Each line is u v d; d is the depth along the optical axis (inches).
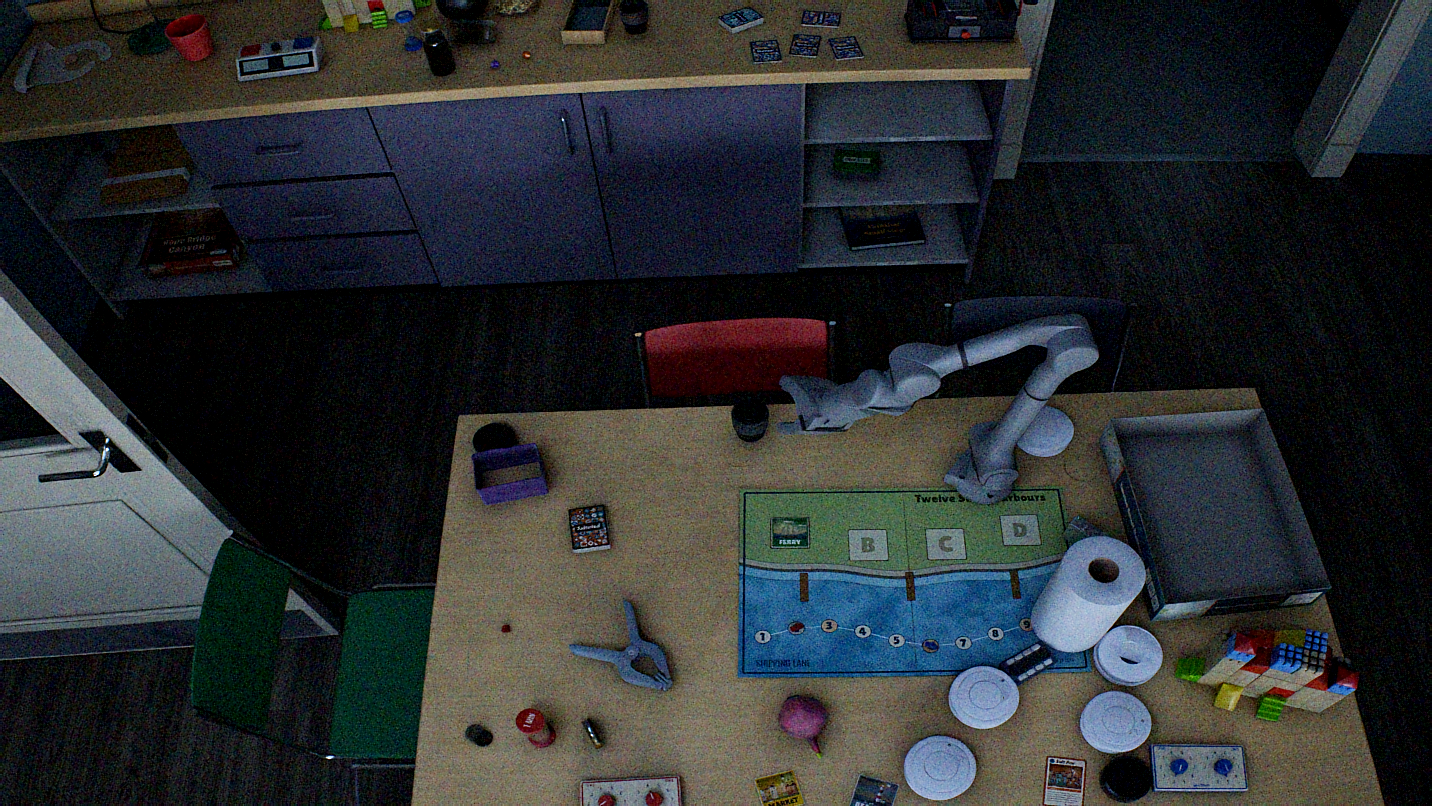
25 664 99.88
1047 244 128.17
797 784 63.78
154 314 127.15
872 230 123.05
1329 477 107.55
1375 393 113.59
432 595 84.62
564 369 119.56
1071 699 66.25
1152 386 115.32
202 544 81.65
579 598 71.82
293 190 107.40
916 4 96.50
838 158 114.99
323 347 122.82
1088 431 78.13
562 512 75.78
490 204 110.45
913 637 69.19
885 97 108.84
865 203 113.69
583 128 101.47
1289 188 133.06
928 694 66.94
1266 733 64.05
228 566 73.73
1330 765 62.48
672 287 126.07
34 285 111.01
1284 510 72.31
